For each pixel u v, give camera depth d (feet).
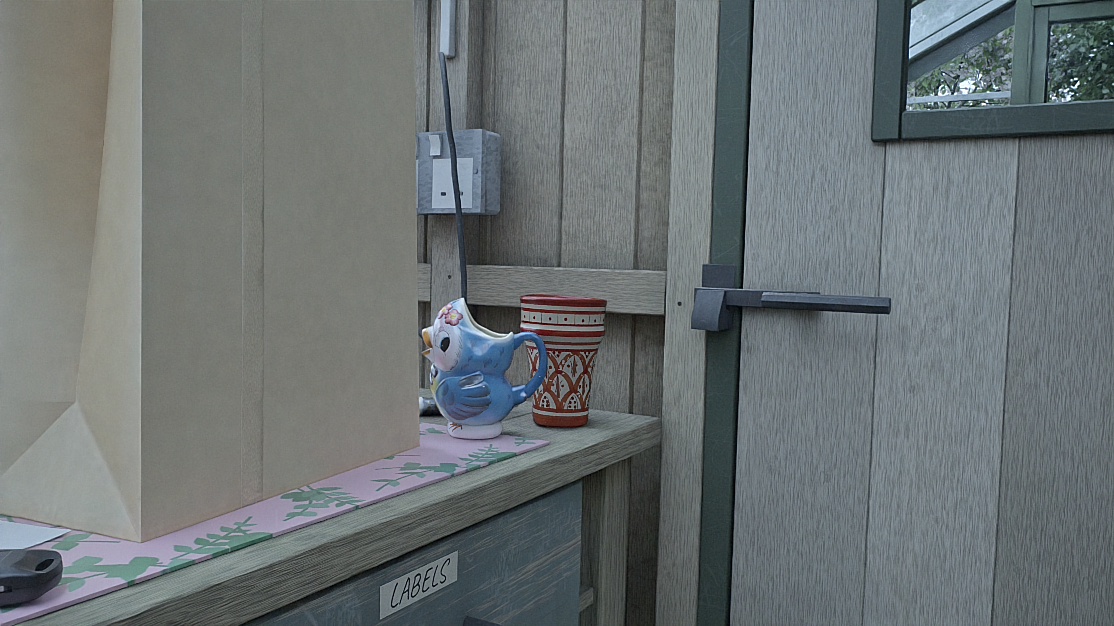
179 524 1.492
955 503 2.348
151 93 1.412
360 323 1.955
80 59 1.525
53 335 1.521
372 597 1.628
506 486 1.970
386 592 1.660
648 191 2.876
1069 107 2.164
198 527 1.508
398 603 1.694
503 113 3.148
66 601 1.178
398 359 2.106
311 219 1.788
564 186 3.034
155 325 1.432
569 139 3.017
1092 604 2.197
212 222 1.539
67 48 1.513
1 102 1.499
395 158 2.079
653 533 2.915
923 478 2.386
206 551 1.389
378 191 2.013
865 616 2.477
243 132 1.602
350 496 1.727
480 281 3.108
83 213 1.537
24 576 1.149
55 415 1.535
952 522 2.353
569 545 2.302
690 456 2.725
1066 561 2.222
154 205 1.424
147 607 1.192
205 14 1.512
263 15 1.643
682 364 2.727
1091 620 2.200
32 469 1.542
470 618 1.893
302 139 1.756
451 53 3.098
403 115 2.110
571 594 2.327
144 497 1.422
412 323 2.163
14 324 1.512
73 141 1.525
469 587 1.905
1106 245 2.153
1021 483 2.267
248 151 1.616
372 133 1.986
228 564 1.357
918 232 2.368
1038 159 2.219
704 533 2.712
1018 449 2.267
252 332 1.637
